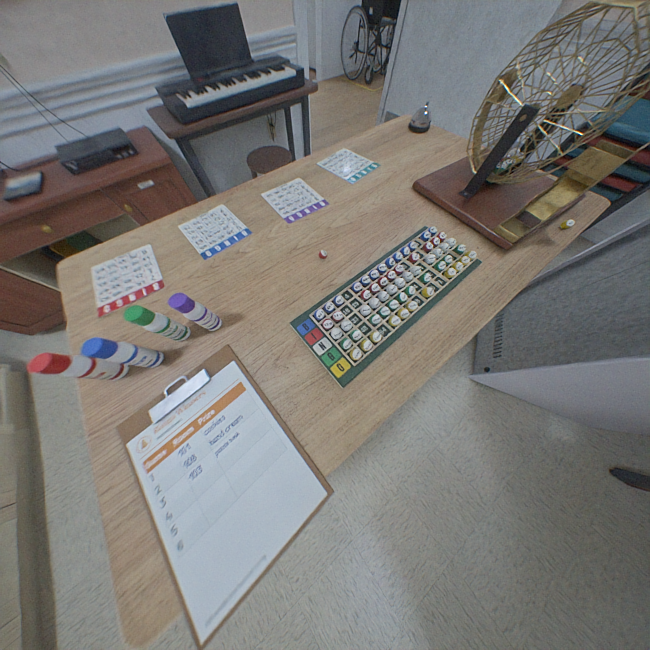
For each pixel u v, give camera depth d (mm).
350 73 3041
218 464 264
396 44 1530
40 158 892
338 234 459
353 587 700
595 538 739
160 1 814
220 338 351
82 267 435
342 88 2779
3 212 723
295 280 404
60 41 754
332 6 2434
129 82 908
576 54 284
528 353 736
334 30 2612
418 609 674
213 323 337
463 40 1249
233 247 450
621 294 543
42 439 933
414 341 339
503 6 1076
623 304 531
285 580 712
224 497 249
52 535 782
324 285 396
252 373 322
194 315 293
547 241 433
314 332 339
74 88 833
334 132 2208
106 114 937
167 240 466
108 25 786
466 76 1327
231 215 497
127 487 260
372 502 801
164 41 888
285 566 728
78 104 872
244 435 278
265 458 266
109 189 854
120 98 925
